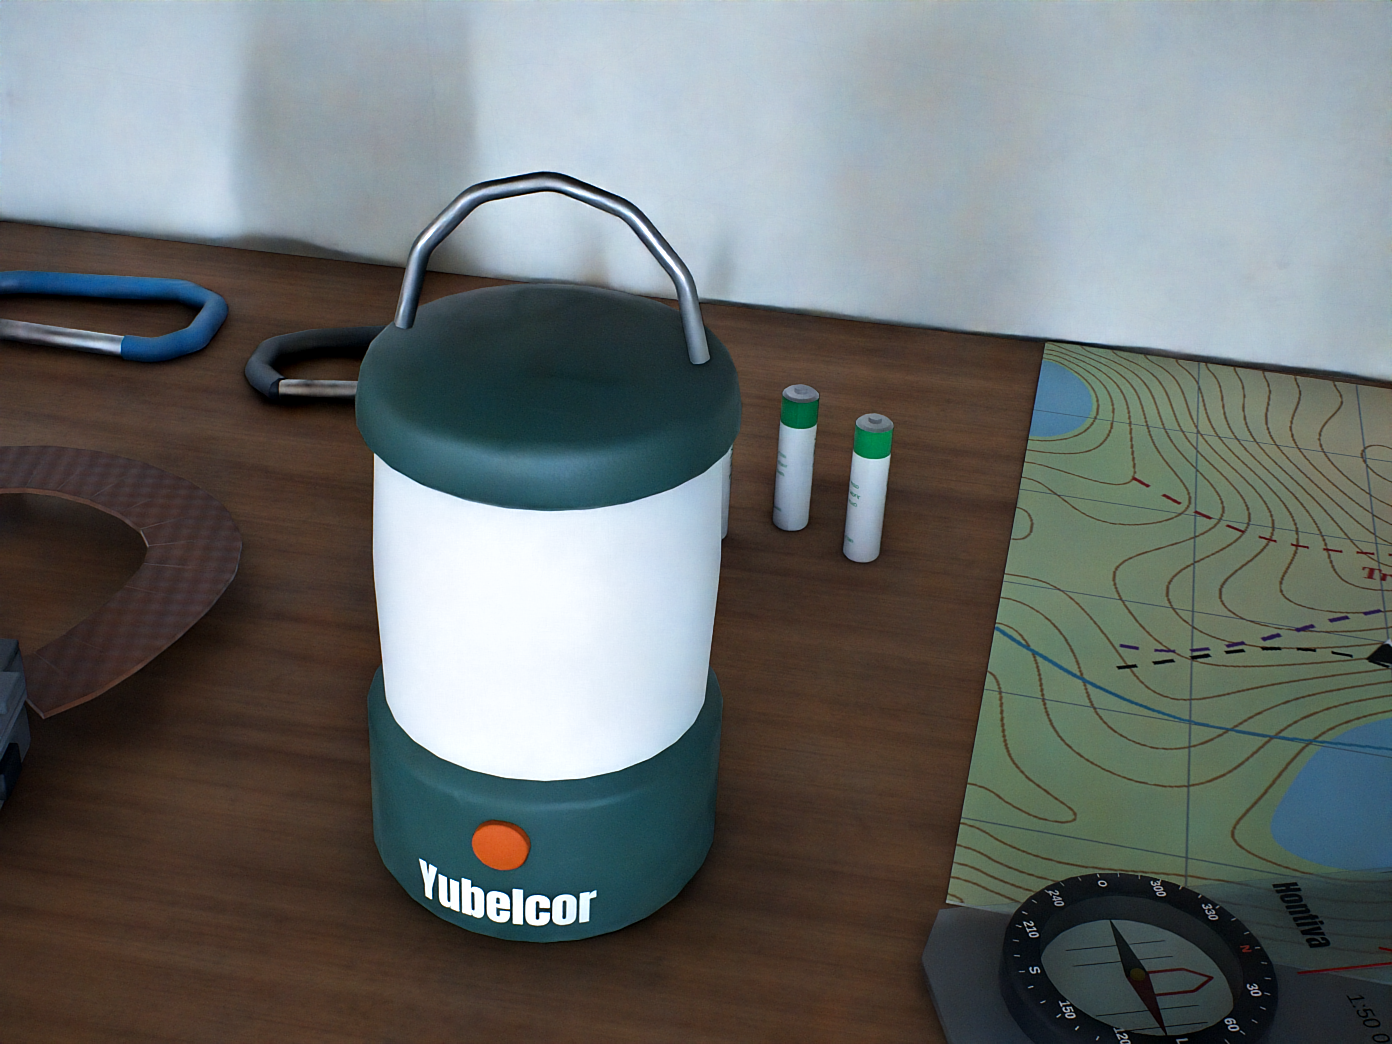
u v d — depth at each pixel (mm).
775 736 498
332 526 572
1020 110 663
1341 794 488
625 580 388
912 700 514
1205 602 559
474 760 409
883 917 443
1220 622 550
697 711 429
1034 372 678
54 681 480
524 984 420
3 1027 403
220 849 452
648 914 436
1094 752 497
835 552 573
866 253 698
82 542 558
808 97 673
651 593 393
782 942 435
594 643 392
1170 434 643
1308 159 655
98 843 451
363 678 510
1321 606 560
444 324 397
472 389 377
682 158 692
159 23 699
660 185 698
